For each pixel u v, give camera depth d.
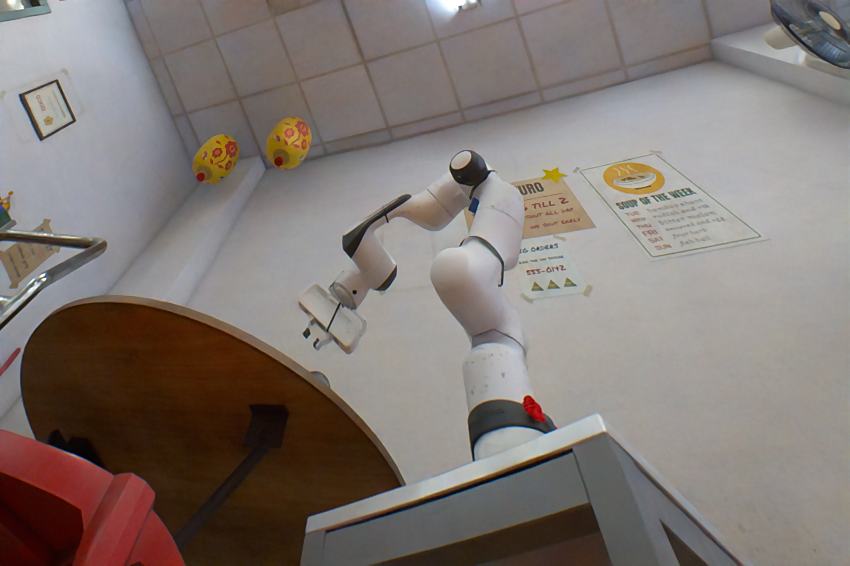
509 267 0.707
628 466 0.266
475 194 0.893
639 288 1.129
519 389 0.485
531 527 0.270
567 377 0.978
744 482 0.670
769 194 1.240
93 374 0.690
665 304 1.054
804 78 1.612
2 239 0.945
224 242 2.218
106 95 2.594
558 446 0.296
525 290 1.274
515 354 0.537
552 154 1.931
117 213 2.349
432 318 1.304
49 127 2.120
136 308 0.624
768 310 0.930
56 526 0.284
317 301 0.923
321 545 0.364
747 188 1.298
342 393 1.155
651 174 1.545
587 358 1.003
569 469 0.280
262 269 1.874
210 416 0.632
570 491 0.269
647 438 0.796
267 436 0.558
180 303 1.776
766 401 0.768
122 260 2.261
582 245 1.359
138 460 0.710
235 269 1.943
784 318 0.898
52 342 0.702
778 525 0.601
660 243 1.241
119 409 0.691
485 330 0.610
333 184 2.442
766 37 1.654
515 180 1.850
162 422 0.667
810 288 0.933
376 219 0.980
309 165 2.821
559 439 0.300
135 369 0.656
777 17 1.510
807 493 0.621
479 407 0.474
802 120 1.477
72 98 2.334
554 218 1.528
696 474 0.710
